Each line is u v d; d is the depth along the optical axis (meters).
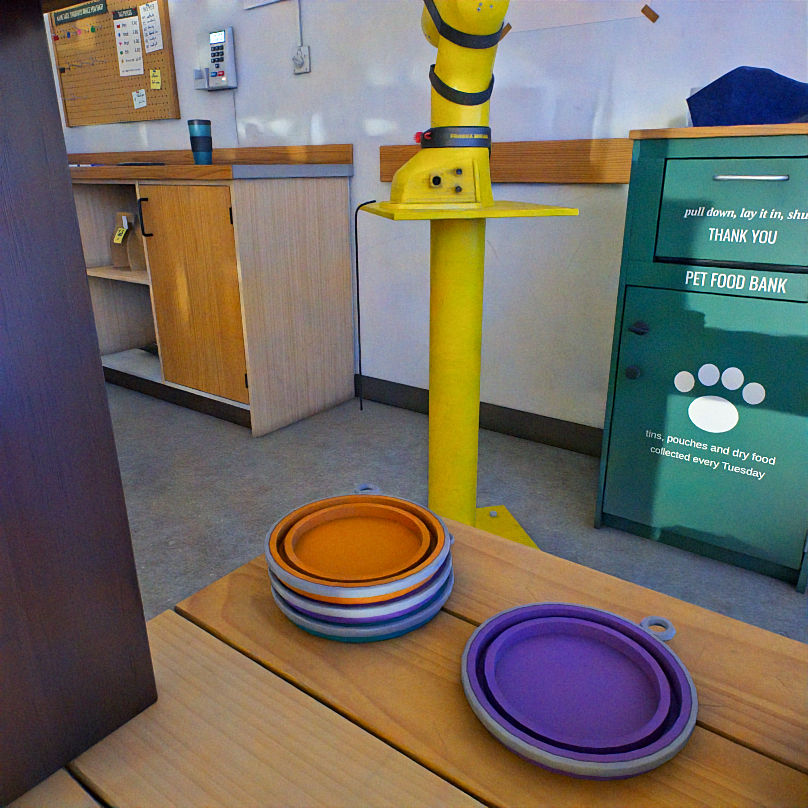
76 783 0.333
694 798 0.322
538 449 2.205
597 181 1.883
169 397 2.668
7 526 0.293
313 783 0.332
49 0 0.273
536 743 0.336
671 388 1.502
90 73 3.180
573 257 2.010
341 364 2.600
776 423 1.389
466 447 1.416
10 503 0.292
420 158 1.217
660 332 1.482
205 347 2.344
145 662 0.369
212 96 2.754
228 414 2.457
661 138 1.364
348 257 2.509
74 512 0.317
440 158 1.204
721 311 1.394
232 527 1.742
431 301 1.341
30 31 0.261
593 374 2.075
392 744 0.357
